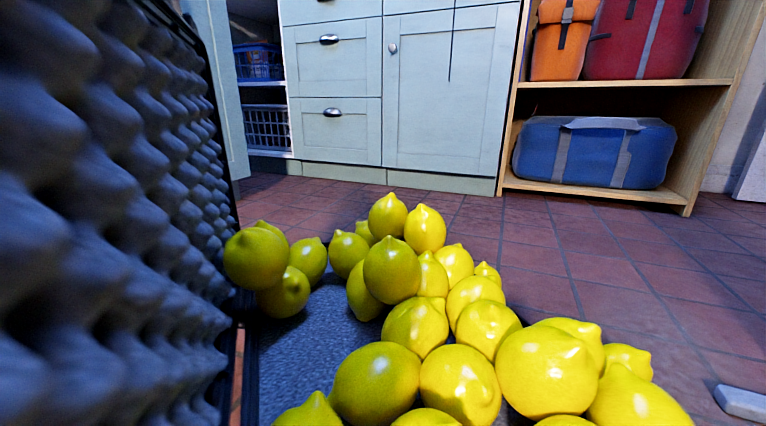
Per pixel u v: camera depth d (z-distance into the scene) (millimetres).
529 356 202
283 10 1284
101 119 127
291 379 289
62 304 96
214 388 239
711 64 1006
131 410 118
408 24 1114
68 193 108
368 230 485
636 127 1007
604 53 1101
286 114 1961
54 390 83
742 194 1181
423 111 1198
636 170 1095
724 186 1299
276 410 260
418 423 176
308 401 199
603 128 1017
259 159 1682
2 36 90
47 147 86
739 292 634
